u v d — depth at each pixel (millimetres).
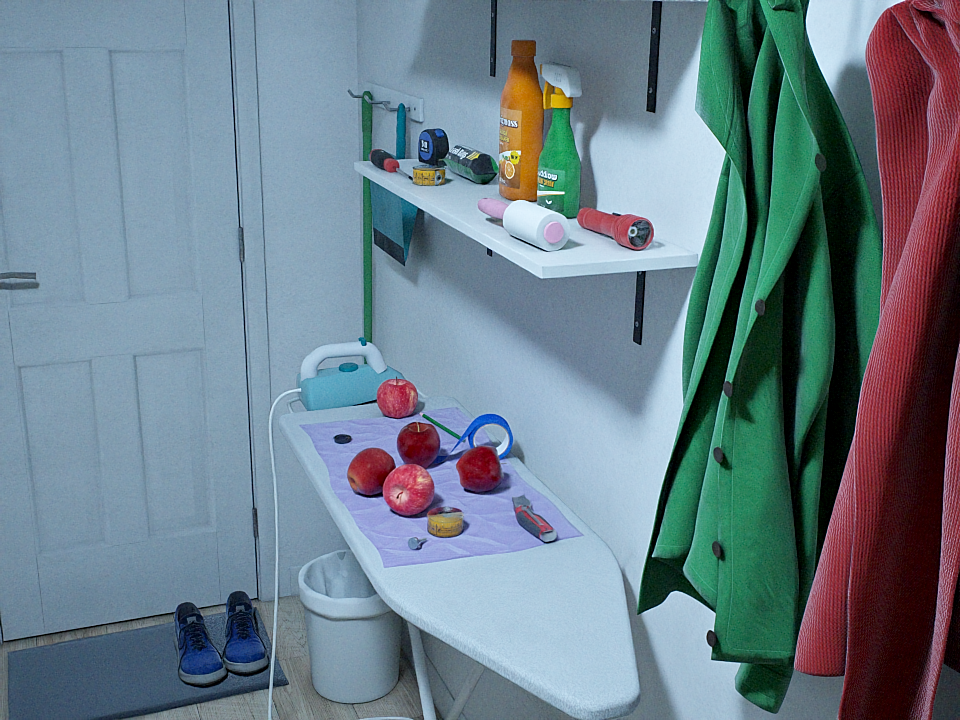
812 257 1188
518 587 1709
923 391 1060
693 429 1300
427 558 1788
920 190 1053
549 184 1764
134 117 2871
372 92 2881
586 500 1974
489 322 2318
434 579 1728
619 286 1785
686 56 1543
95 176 2875
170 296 3031
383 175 2123
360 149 3077
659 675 1789
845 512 1114
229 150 2974
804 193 1162
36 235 2869
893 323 1038
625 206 1742
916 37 982
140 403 3096
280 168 3032
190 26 2852
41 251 2884
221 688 2950
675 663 1737
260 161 3008
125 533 3175
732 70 1162
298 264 3126
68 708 2860
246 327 3126
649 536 1774
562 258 1522
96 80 2811
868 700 1215
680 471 1313
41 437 3022
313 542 3388
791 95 1144
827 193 1214
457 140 2385
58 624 3182
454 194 1952
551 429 2082
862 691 1174
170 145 2922
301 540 3372
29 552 3093
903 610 1183
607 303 1828
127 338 3021
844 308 1253
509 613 1639
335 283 3180
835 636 1144
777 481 1233
